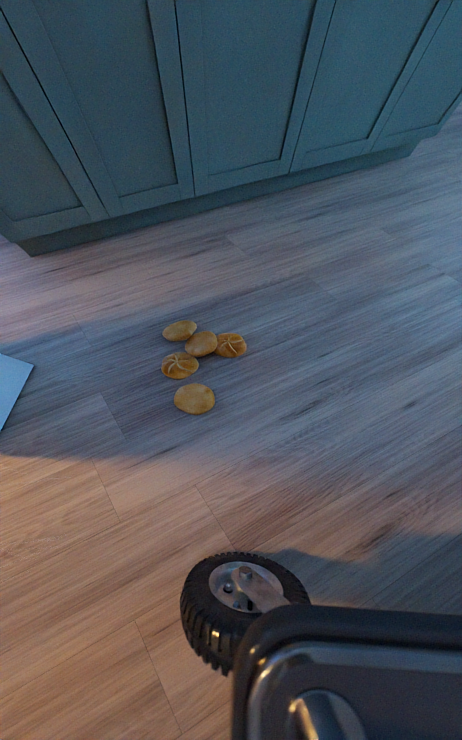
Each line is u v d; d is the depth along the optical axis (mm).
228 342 613
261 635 206
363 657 190
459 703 178
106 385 602
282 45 579
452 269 796
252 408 572
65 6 414
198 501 480
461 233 887
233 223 923
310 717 173
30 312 716
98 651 382
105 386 600
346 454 521
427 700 179
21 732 344
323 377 610
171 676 369
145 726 346
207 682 366
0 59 431
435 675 185
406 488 490
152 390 595
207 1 473
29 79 464
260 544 447
